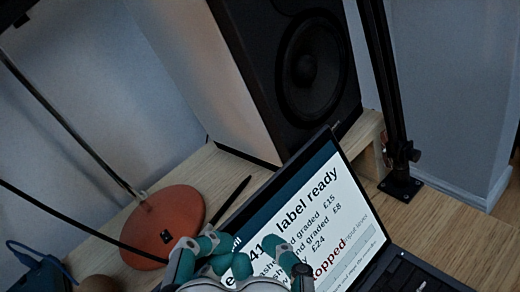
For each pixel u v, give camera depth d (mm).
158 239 372
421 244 405
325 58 349
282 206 309
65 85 430
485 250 362
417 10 749
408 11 772
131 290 356
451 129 923
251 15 246
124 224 431
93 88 456
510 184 1114
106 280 332
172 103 545
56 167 465
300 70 324
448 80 817
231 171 449
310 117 337
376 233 387
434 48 785
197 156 513
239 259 267
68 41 410
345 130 408
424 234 413
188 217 386
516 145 1135
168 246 363
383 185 488
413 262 378
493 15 601
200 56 311
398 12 799
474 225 391
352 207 360
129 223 422
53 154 455
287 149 332
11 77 381
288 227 316
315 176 326
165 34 328
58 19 390
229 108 355
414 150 408
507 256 344
